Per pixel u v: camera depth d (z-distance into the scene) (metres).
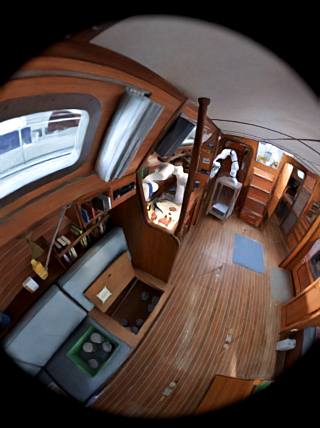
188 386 0.600
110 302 1.083
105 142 0.343
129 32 0.070
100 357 0.601
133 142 0.337
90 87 0.172
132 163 0.670
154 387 0.604
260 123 0.655
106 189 0.614
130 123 0.281
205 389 0.539
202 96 0.412
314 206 1.618
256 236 2.541
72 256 0.922
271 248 2.242
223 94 0.343
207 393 0.447
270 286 1.535
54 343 0.529
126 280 1.267
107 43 0.089
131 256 1.412
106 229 1.244
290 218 2.411
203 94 0.386
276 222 3.117
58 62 0.077
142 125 0.298
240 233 2.592
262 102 0.295
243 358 0.764
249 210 2.870
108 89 0.207
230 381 0.413
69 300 0.729
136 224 1.104
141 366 0.803
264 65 0.092
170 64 0.186
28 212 0.295
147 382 0.651
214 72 0.197
